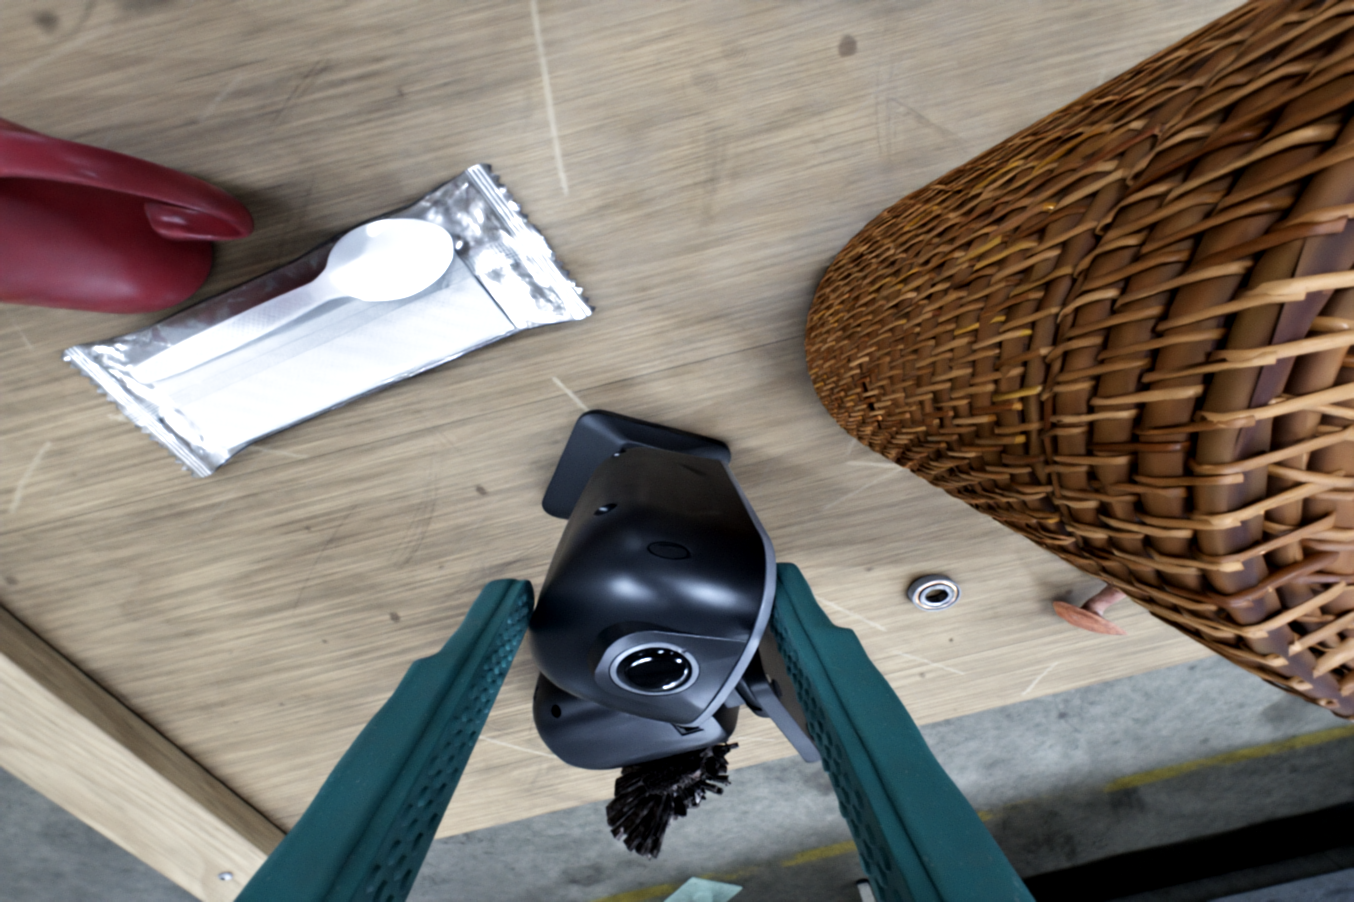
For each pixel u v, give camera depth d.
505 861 1.484
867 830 0.067
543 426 0.248
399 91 0.193
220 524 0.254
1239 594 0.066
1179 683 1.419
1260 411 0.055
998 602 0.314
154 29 0.181
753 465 0.265
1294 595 0.068
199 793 0.306
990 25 0.200
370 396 0.236
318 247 0.206
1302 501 0.061
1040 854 1.688
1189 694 1.440
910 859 0.060
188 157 0.196
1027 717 1.423
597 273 0.223
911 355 0.130
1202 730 1.506
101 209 0.163
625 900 1.603
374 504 0.256
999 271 0.097
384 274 0.210
